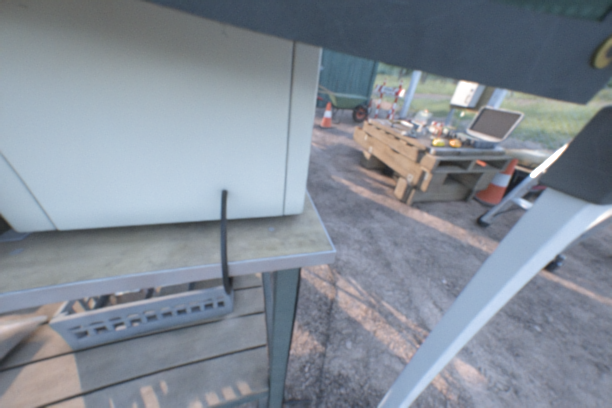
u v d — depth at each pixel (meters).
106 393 0.613
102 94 0.221
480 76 0.129
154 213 0.299
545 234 0.202
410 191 1.980
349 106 4.647
